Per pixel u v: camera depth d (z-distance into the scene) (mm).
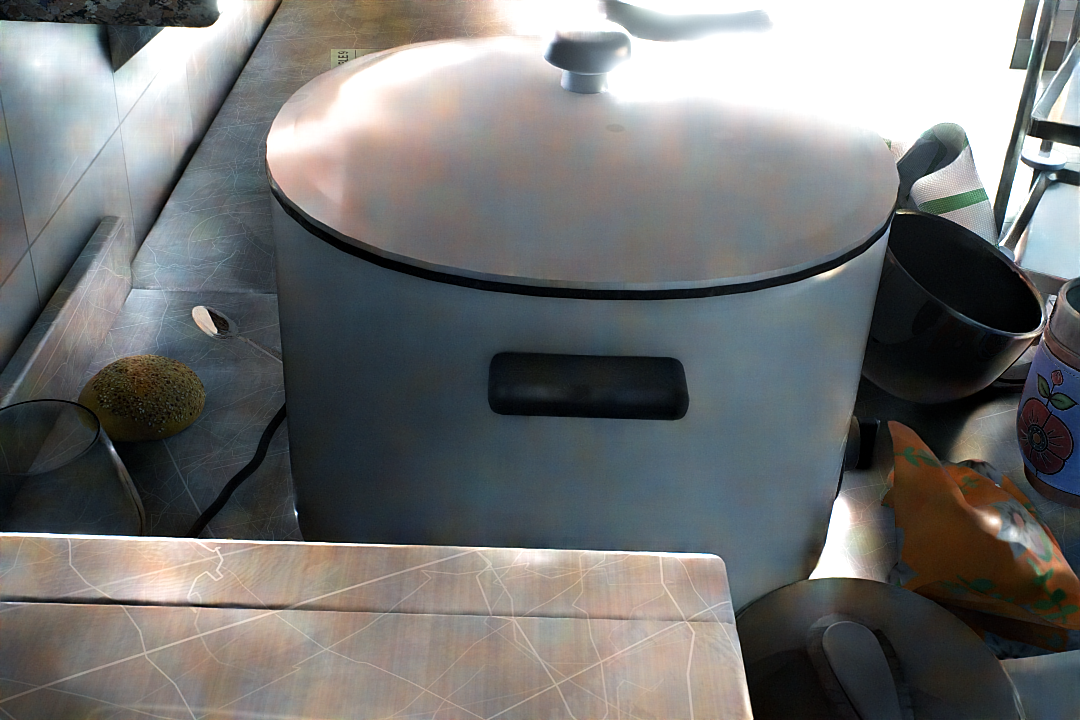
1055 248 2439
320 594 239
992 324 874
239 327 912
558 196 538
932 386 818
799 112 634
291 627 231
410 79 640
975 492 719
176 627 230
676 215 534
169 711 213
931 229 877
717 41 1503
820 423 595
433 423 554
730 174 561
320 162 577
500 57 659
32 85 786
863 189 583
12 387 732
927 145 1065
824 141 609
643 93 618
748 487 582
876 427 724
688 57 687
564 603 239
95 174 908
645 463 555
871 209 570
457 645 229
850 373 604
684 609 239
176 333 902
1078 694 562
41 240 810
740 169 566
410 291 525
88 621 230
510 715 216
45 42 805
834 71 1431
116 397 778
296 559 247
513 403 502
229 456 784
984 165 3531
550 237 521
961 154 1009
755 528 599
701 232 529
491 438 550
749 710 220
